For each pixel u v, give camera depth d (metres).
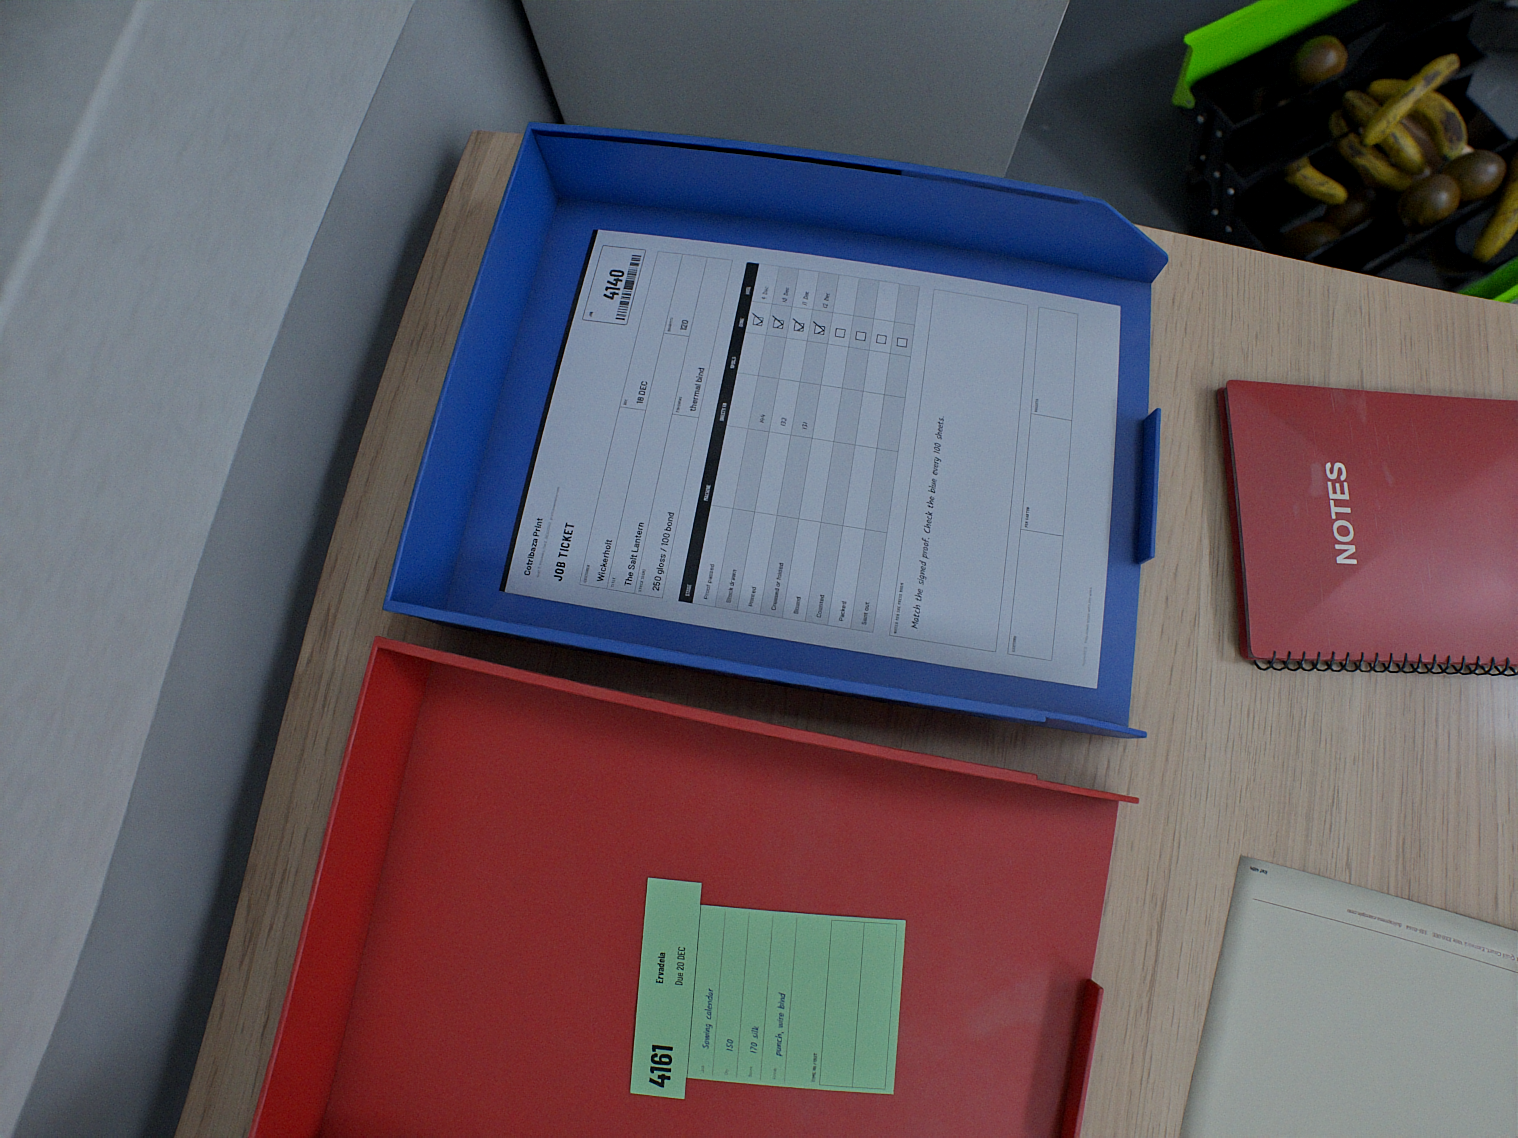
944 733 0.378
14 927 0.221
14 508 0.201
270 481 0.374
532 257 0.420
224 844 0.377
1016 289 0.423
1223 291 0.428
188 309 0.247
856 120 0.558
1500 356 0.418
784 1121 0.337
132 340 0.228
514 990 0.351
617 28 0.507
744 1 0.471
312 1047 0.318
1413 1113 0.336
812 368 0.414
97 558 0.230
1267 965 0.351
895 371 0.413
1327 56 1.073
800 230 0.433
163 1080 0.355
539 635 0.328
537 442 0.407
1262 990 0.349
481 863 0.363
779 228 0.433
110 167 0.210
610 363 0.416
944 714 0.380
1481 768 0.369
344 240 0.394
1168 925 0.357
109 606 0.237
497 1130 0.337
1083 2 1.382
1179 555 0.395
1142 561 0.384
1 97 0.204
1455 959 0.349
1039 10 0.438
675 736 0.375
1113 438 0.404
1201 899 0.359
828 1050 0.343
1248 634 0.382
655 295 0.425
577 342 0.419
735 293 0.424
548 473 0.404
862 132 0.569
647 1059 0.343
